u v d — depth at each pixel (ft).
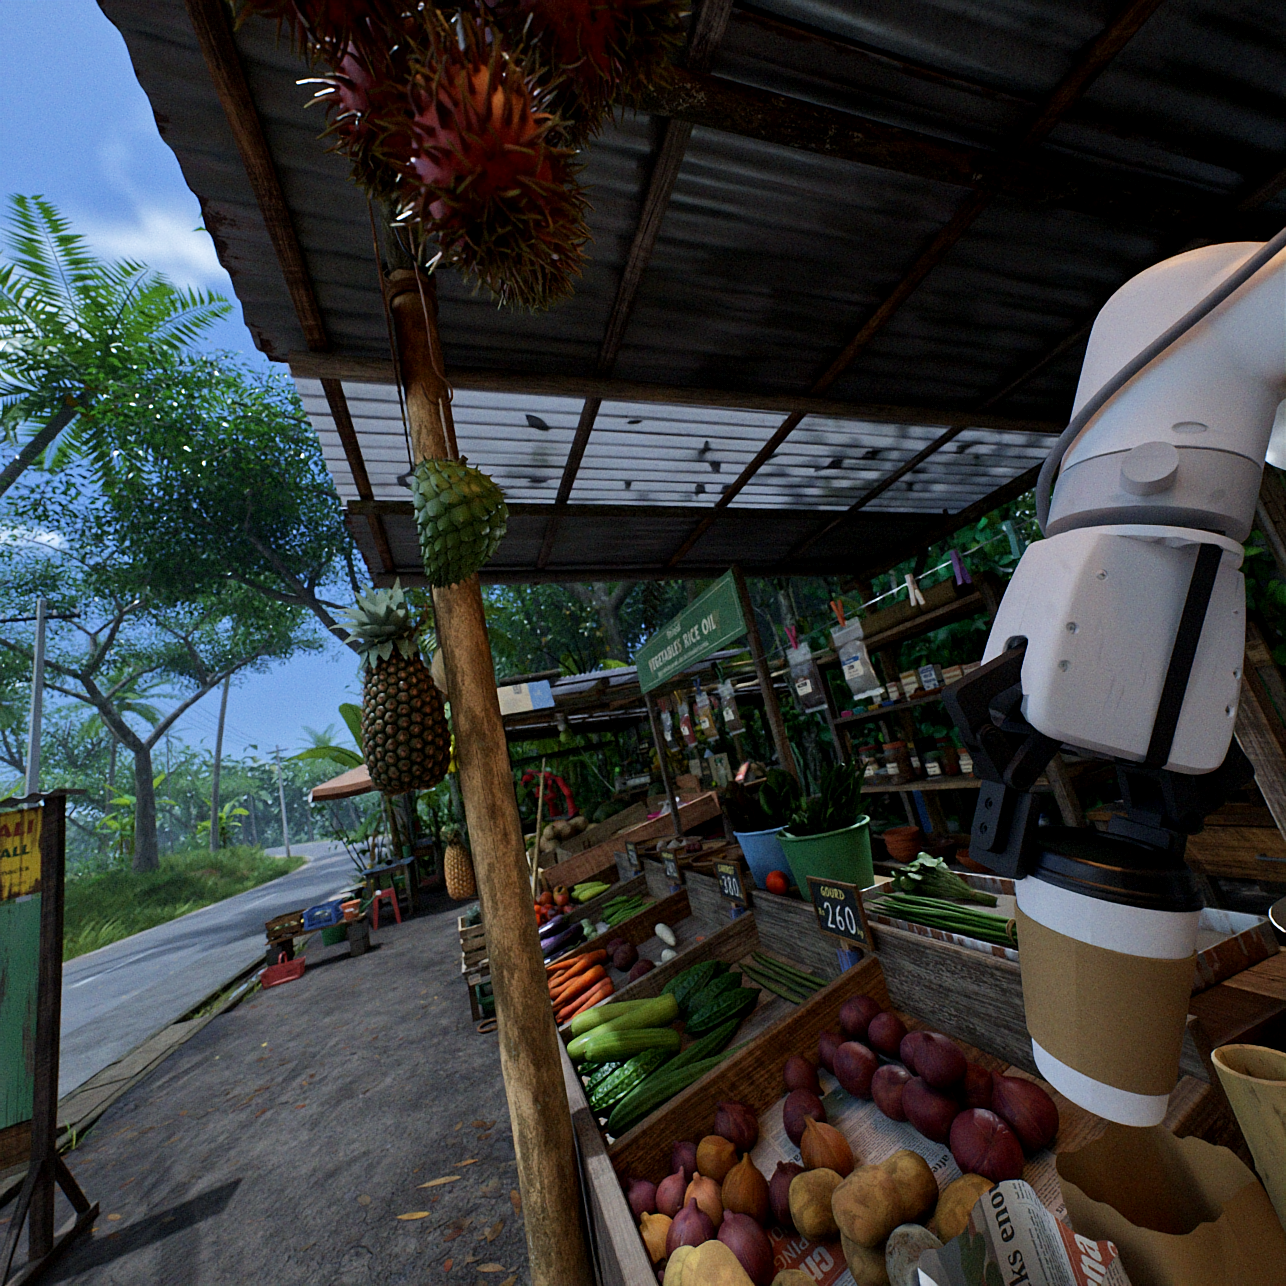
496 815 2.768
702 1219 2.091
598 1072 3.381
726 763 16.044
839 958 3.290
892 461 7.672
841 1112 2.532
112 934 45.789
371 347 4.637
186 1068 12.679
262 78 2.947
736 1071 2.755
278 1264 6.134
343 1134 8.332
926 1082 2.160
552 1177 2.441
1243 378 0.824
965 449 7.671
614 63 0.568
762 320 4.958
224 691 111.829
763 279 4.489
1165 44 3.377
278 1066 11.514
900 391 6.158
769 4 2.924
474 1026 11.168
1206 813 0.899
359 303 4.203
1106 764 6.998
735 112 3.078
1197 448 0.829
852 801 4.172
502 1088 8.535
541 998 2.636
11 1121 7.304
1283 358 0.803
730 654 15.792
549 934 6.475
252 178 3.247
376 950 20.149
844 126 3.258
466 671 2.911
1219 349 0.833
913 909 3.092
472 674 2.914
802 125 3.198
